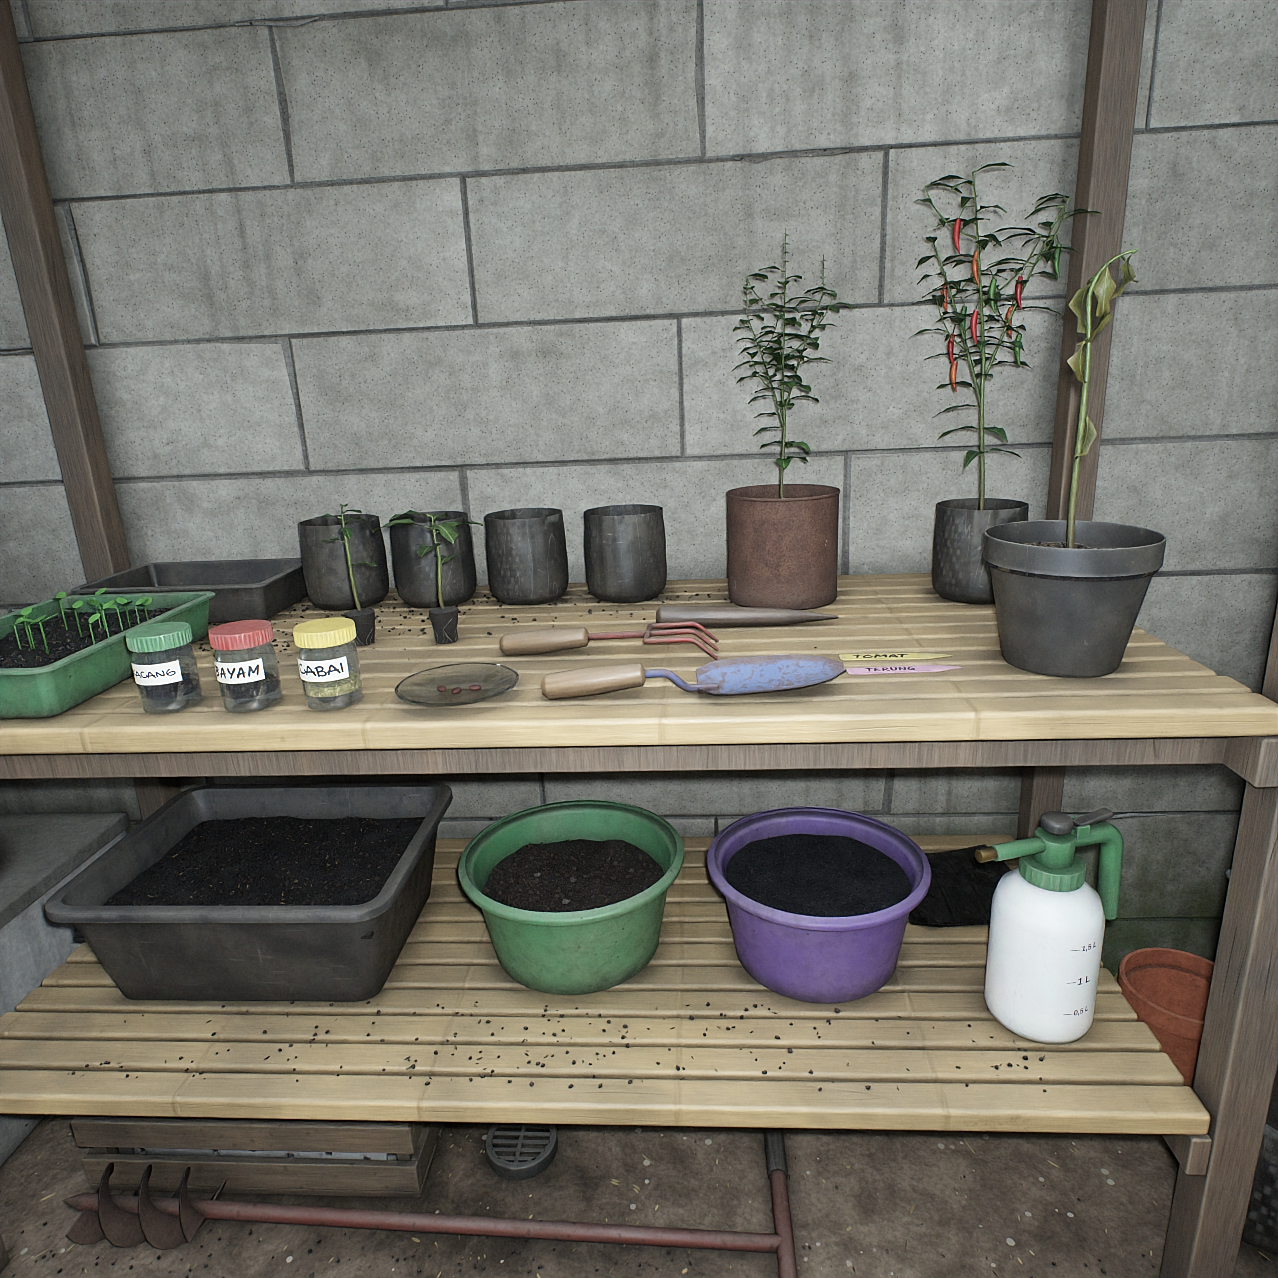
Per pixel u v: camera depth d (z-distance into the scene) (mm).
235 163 1272
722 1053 1031
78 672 923
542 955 1112
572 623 1171
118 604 1185
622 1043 1060
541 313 1304
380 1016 1118
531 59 1209
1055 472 1288
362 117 1244
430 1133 1272
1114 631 857
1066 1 1149
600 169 1245
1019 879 1025
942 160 1212
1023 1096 951
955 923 1243
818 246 1253
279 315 1331
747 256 1263
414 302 1312
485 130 1239
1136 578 829
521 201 1261
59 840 1507
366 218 1282
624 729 830
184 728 862
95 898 1168
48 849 1478
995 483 1334
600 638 1019
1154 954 1433
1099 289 801
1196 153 1190
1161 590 1366
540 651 1024
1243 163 1190
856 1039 1043
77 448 1345
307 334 1338
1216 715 789
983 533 1129
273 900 1178
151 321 1346
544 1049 1050
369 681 969
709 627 1116
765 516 1146
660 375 1320
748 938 1125
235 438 1390
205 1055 1065
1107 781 1465
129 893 1205
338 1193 1232
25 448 1417
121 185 1291
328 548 1253
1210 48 1154
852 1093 966
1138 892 1522
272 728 855
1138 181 1204
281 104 1248
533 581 1247
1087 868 1514
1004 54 1171
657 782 1518
